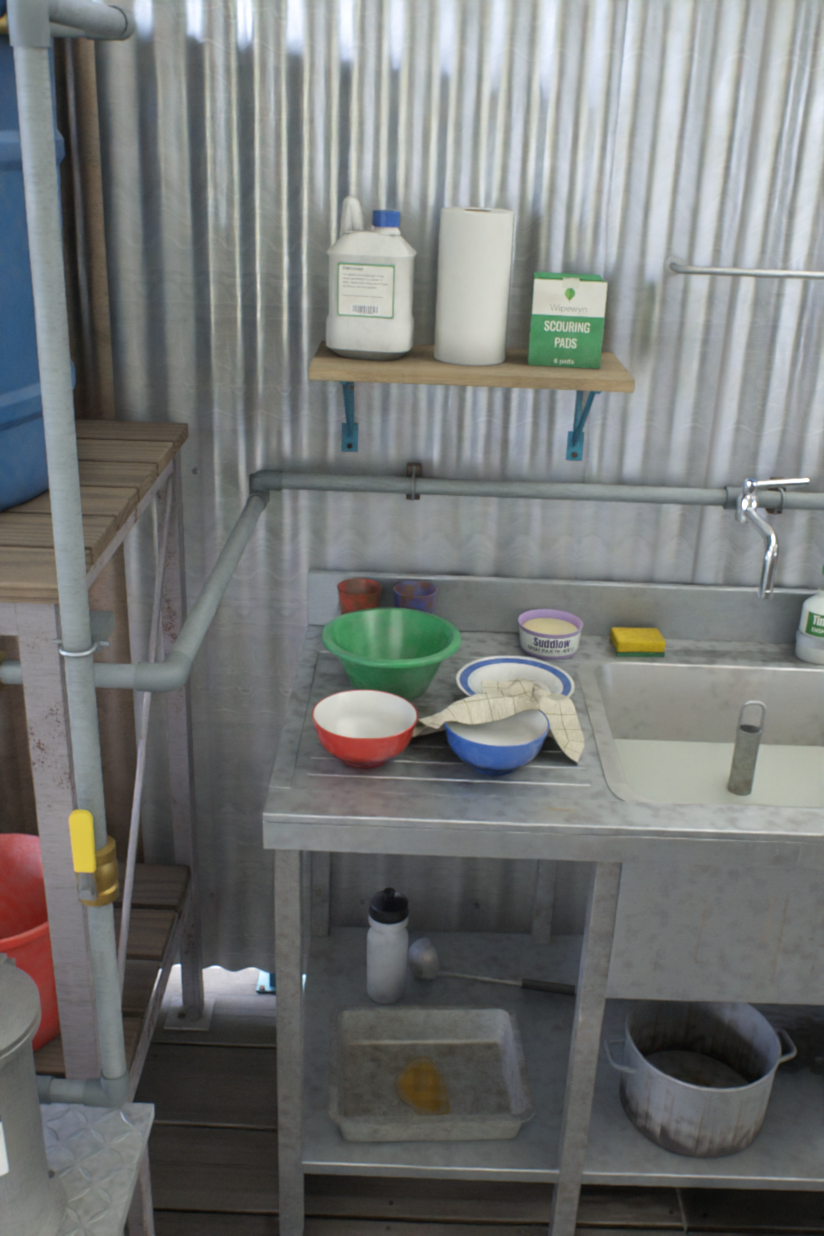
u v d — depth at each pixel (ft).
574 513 6.766
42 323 3.621
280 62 5.901
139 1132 4.970
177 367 6.479
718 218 6.112
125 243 6.224
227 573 5.452
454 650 6.010
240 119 6.004
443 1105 6.378
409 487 6.533
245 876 7.829
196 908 7.566
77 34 4.307
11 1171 4.260
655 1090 6.061
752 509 6.313
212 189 6.101
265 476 6.523
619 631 6.797
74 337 6.456
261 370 6.465
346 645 6.307
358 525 6.826
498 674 6.424
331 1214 6.557
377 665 5.832
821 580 6.943
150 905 7.122
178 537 6.546
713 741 6.807
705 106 5.945
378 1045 6.774
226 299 6.346
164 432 6.233
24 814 7.645
